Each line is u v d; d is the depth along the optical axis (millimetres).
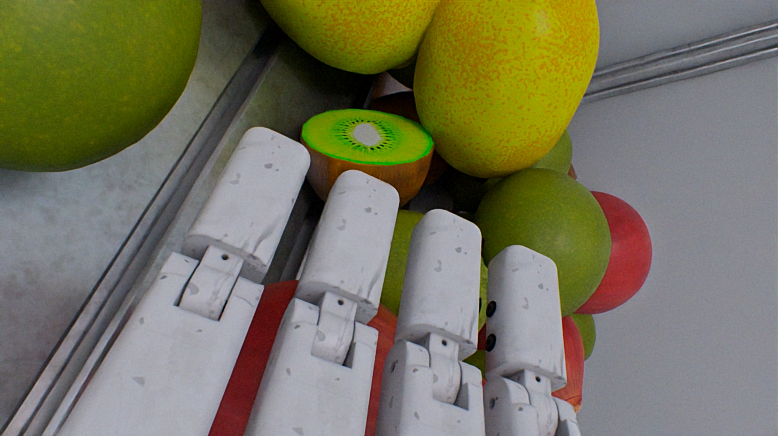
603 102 638
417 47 203
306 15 175
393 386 78
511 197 192
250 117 186
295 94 209
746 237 443
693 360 405
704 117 544
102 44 85
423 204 293
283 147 91
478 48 174
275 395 63
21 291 117
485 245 193
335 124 203
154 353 59
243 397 107
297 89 211
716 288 430
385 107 247
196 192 161
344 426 64
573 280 181
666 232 485
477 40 174
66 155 92
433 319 84
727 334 404
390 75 262
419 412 71
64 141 89
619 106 619
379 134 199
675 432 382
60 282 124
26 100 81
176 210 157
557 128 189
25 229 119
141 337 60
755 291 413
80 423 51
